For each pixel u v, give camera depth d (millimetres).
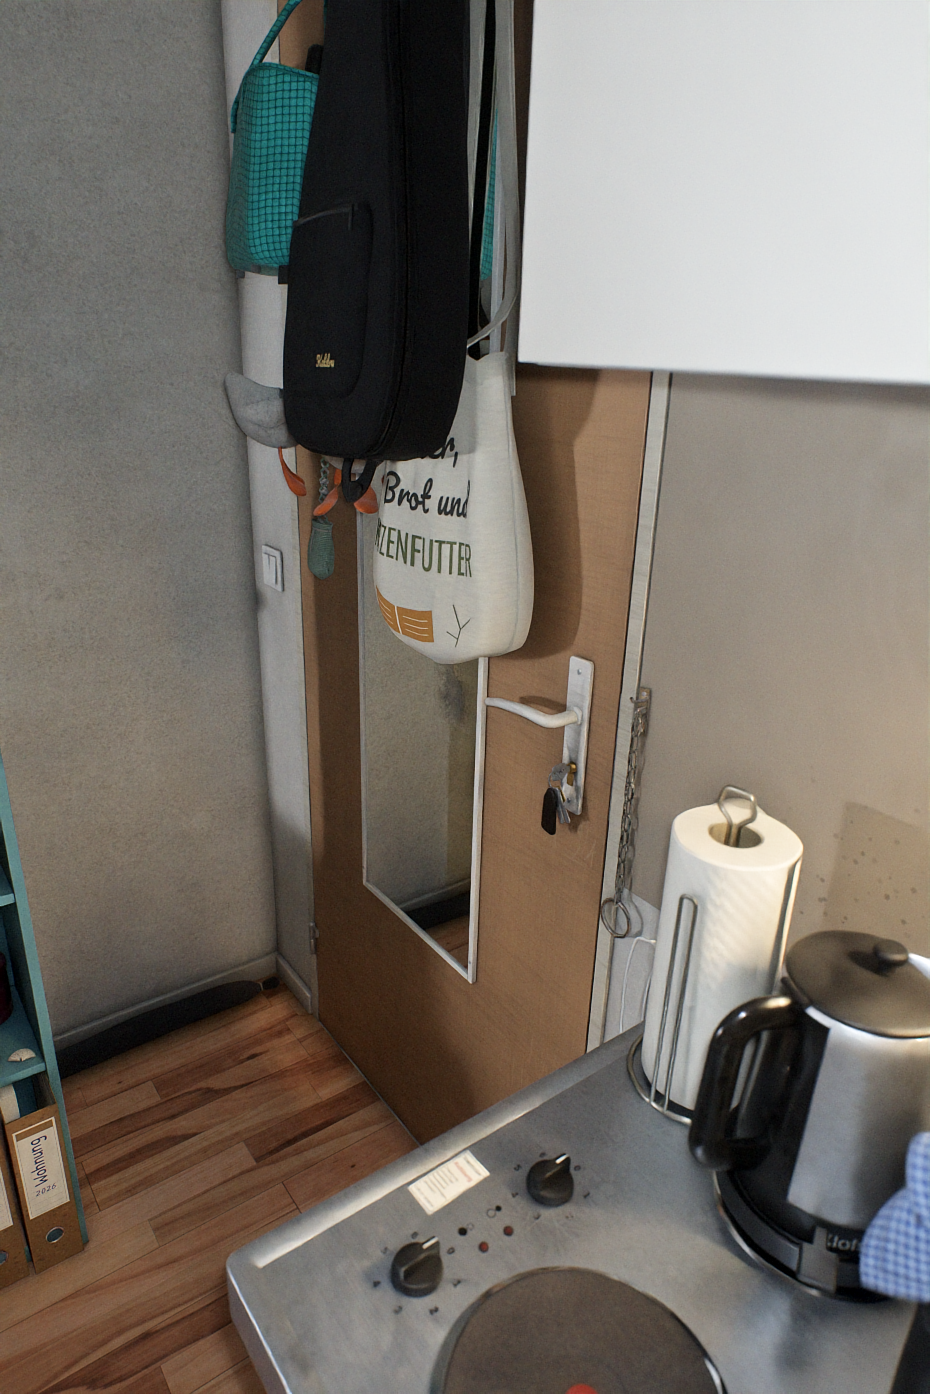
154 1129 1805
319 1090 1909
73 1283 1509
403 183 887
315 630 1702
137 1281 1515
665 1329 621
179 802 1965
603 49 559
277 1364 602
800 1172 651
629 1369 596
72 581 1690
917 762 783
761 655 893
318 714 1765
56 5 1405
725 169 508
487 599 1048
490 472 1020
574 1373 594
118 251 1562
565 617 1118
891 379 456
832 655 830
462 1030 1543
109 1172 1711
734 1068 638
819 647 839
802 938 689
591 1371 596
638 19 535
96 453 1644
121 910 1965
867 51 434
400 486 1145
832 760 852
